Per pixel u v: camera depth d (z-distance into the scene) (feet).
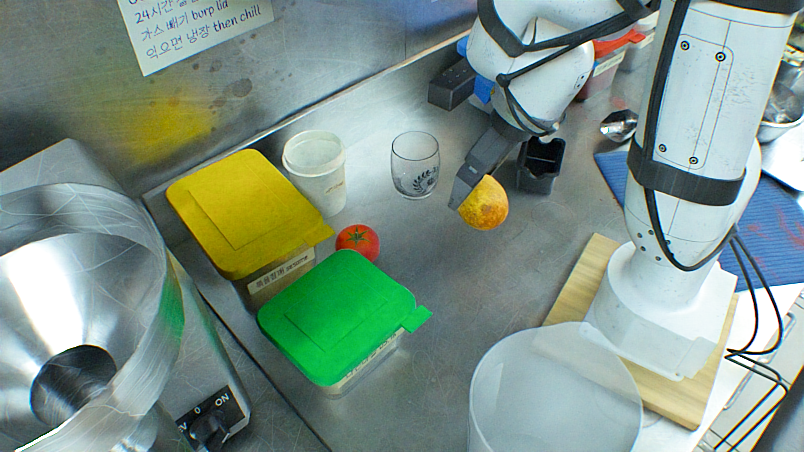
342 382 1.972
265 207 2.200
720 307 1.940
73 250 1.141
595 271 2.378
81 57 1.872
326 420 2.018
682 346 1.898
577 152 2.990
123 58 1.984
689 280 1.825
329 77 2.738
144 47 2.005
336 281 2.098
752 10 0.946
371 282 2.103
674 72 1.114
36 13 1.682
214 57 2.249
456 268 2.479
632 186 1.379
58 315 1.127
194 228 2.144
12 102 1.781
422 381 2.118
